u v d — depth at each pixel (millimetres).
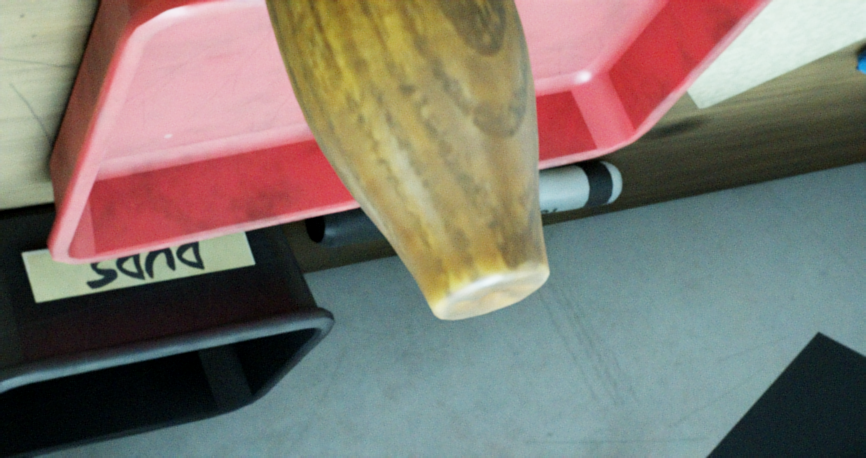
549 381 741
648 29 564
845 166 852
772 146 770
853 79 720
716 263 799
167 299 552
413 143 180
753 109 711
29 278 536
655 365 764
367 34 181
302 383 698
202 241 566
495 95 182
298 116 546
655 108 574
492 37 184
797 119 745
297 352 596
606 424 743
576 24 554
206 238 539
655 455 745
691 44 548
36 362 520
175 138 529
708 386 770
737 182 804
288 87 523
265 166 548
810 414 76
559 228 774
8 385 517
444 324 733
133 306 546
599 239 780
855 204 844
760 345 789
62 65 469
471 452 713
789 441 77
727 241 806
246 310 561
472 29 183
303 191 551
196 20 462
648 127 586
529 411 731
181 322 550
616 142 593
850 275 825
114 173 530
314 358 704
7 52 452
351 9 182
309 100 187
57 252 507
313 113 187
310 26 185
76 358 526
